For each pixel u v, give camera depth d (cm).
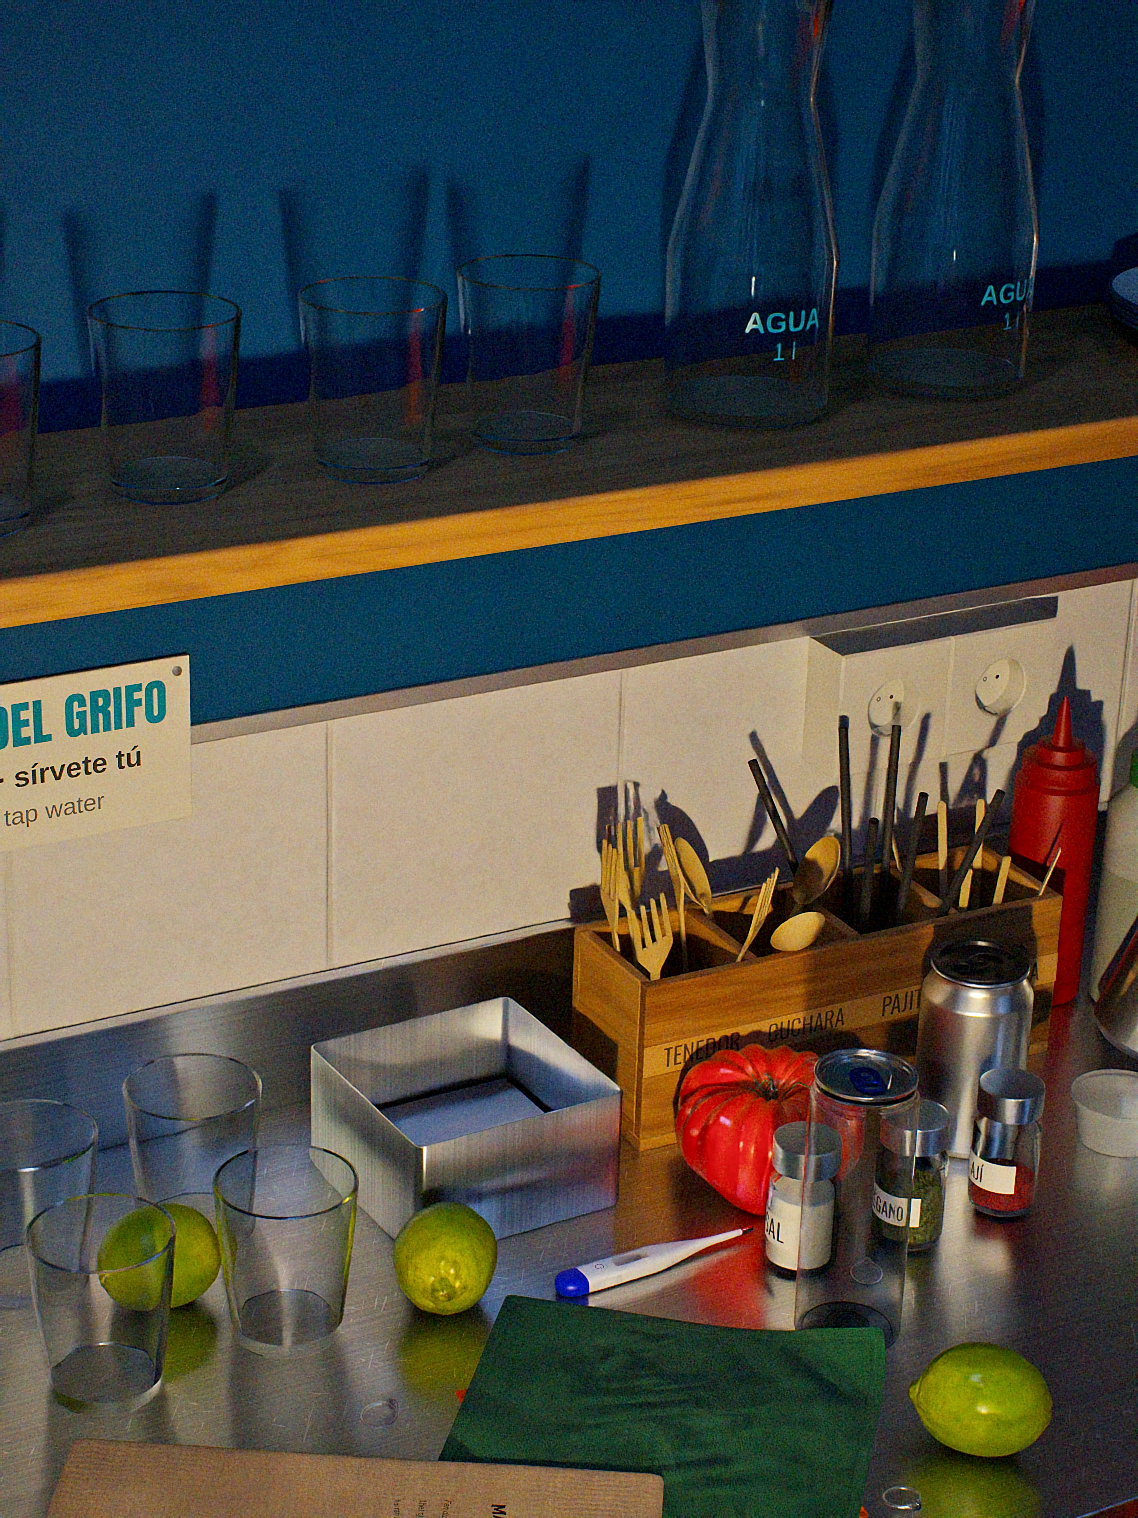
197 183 162.6
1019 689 199.9
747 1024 182.0
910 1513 150.1
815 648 193.7
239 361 167.6
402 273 170.6
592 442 164.2
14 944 173.8
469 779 185.2
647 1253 169.3
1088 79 189.2
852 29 179.4
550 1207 173.1
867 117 182.1
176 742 173.6
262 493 154.4
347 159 166.4
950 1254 172.2
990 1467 153.8
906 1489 151.7
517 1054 183.6
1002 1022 177.6
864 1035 186.8
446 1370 160.2
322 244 167.5
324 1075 175.7
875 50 180.7
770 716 194.9
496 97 169.5
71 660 169.1
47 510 151.0
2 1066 174.7
